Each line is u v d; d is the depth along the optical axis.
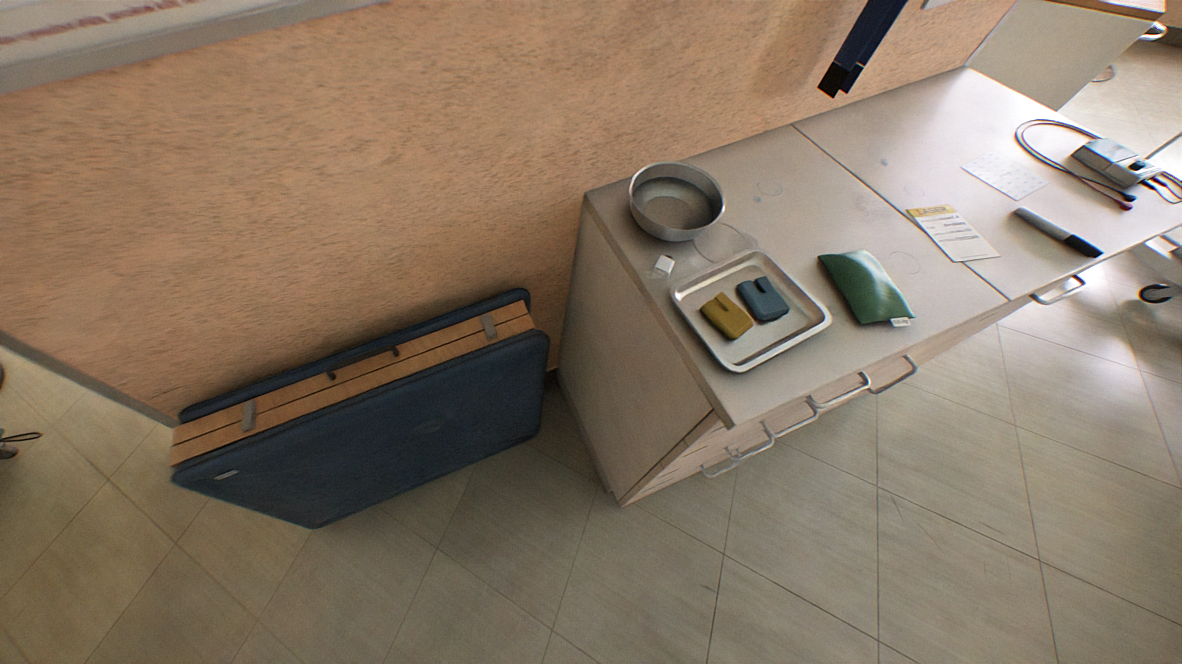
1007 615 1.131
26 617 1.287
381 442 0.985
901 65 0.940
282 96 0.533
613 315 0.903
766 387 0.619
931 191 0.808
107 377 0.785
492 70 0.607
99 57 0.433
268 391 0.878
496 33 0.570
